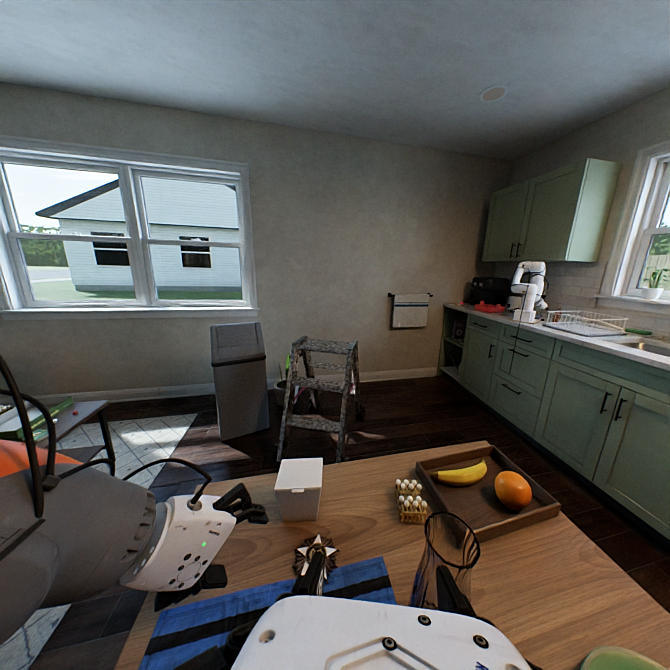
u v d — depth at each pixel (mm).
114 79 1585
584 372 1443
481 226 2677
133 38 1285
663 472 1137
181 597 341
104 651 818
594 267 1880
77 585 230
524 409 1837
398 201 2412
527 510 553
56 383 2113
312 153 2148
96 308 2079
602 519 1308
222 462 1601
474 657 79
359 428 1977
